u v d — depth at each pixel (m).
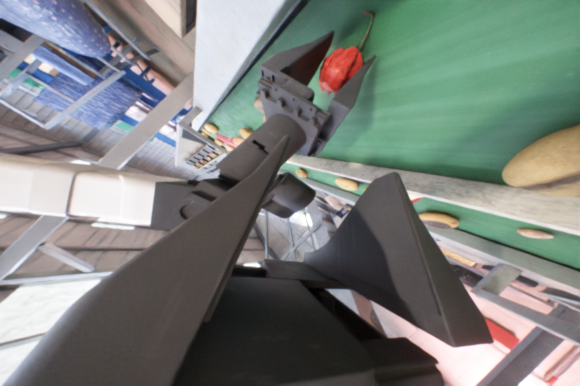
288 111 0.121
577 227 0.125
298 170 0.643
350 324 0.061
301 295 0.053
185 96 0.400
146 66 2.582
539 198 0.145
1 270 0.395
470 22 0.082
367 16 0.102
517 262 0.278
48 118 6.275
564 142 0.085
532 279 0.318
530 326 1.571
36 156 5.065
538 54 0.080
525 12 0.071
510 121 0.113
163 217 0.111
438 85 0.116
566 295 0.299
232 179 0.129
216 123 0.772
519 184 0.113
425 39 0.097
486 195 0.168
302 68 0.122
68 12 0.748
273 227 10.252
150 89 2.303
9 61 1.065
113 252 4.006
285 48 0.158
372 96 0.155
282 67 0.108
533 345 0.981
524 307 0.200
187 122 0.492
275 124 0.126
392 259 0.051
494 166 0.154
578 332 0.143
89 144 7.333
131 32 1.667
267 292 0.051
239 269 0.092
